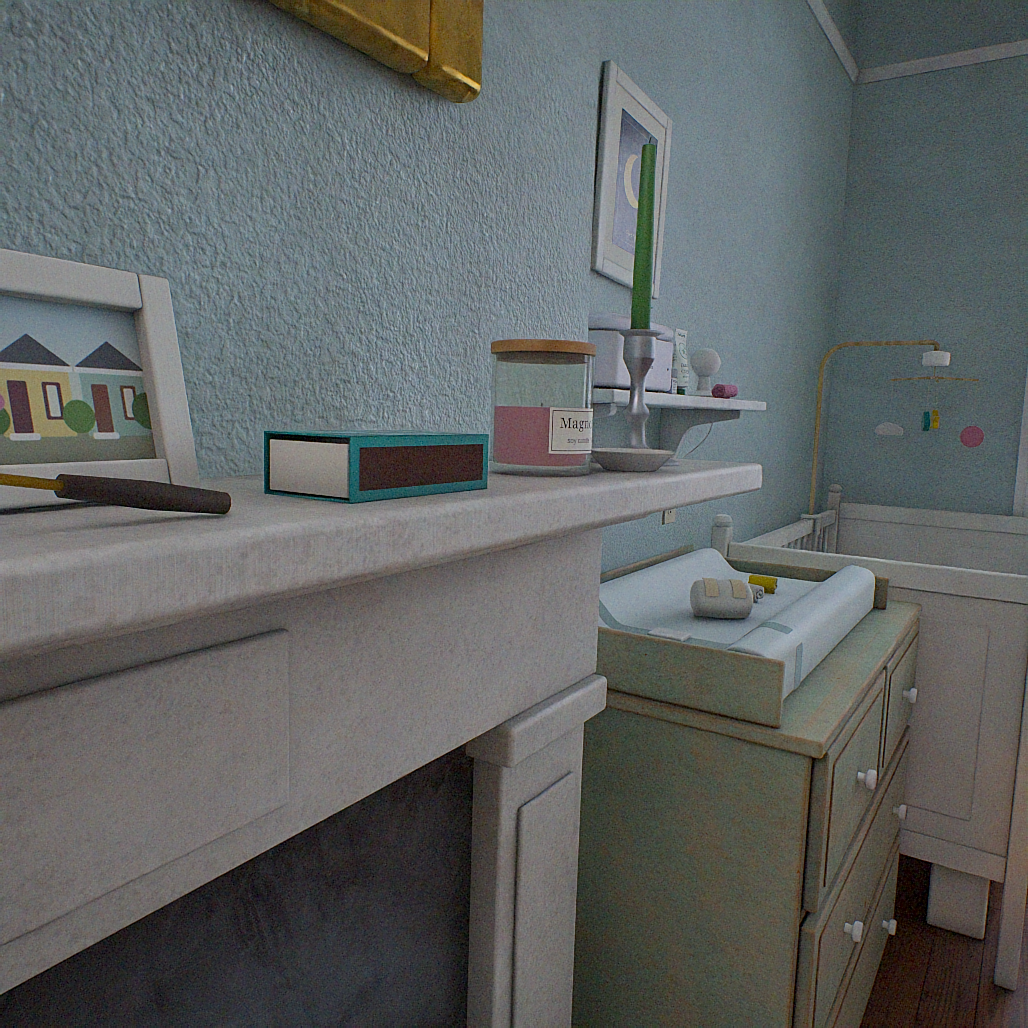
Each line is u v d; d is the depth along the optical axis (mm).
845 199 3243
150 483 321
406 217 672
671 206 1849
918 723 1920
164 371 408
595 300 1587
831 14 2837
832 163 3032
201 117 507
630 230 1646
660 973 1196
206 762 483
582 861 1255
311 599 553
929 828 1928
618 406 1713
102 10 451
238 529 319
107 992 493
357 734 603
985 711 1845
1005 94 2927
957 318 3065
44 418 361
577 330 927
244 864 574
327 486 419
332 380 619
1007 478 3018
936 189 3068
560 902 903
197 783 479
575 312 920
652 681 1166
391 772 640
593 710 900
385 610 617
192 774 475
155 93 481
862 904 1426
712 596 1445
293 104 565
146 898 466
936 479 3146
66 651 415
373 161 634
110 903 448
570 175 884
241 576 316
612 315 1205
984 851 1868
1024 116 2902
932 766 1911
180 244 503
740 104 2163
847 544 3266
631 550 1833
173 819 467
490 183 764
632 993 1225
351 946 677
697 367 1814
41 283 359
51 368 367
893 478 3229
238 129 530
